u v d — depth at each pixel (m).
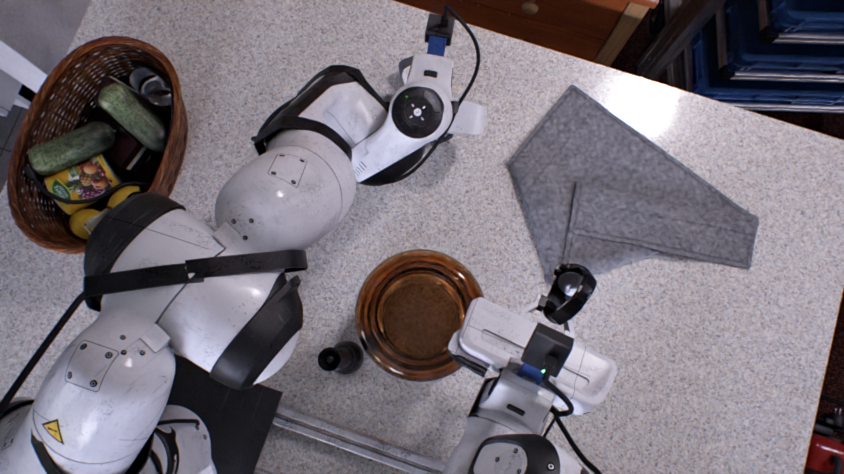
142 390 0.546
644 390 1.093
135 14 1.226
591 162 1.164
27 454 0.593
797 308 1.118
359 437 1.052
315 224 0.635
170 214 0.595
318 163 0.662
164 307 0.565
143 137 1.074
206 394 1.060
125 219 0.572
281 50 1.211
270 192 0.594
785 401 1.089
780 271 1.130
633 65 2.000
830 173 1.162
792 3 1.247
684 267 1.132
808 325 1.112
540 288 1.126
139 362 0.549
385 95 1.041
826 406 1.808
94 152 1.063
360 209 1.154
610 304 1.120
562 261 1.118
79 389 0.531
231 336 0.568
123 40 1.078
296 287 0.627
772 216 1.148
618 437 1.079
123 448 0.579
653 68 1.840
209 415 1.053
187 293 0.564
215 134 1.181
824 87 1.673
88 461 0.573
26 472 0.603
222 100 1.193
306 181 0.628
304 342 1.111
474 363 0.797
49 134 1.097
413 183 1.162
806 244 1.138
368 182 0.913
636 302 1.121
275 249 0.607
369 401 1.092
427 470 1.046
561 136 1.173
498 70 1.202
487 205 1.154
